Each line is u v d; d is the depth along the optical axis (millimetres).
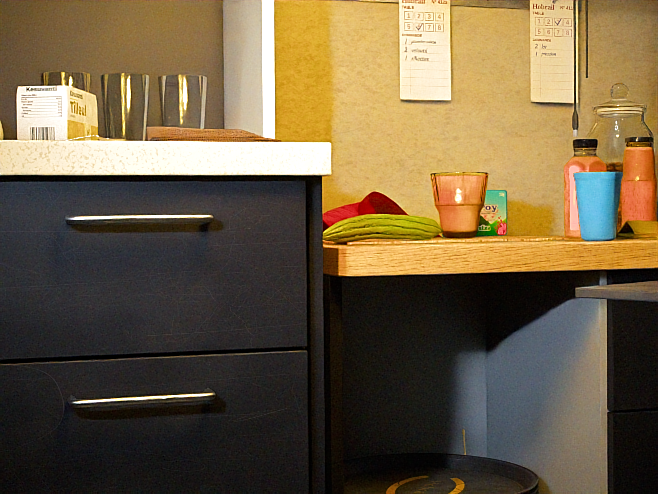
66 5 1847
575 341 1750
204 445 1385
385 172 2013
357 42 1993
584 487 1731
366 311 1994
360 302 1990
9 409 1318
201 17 1910
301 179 1433
